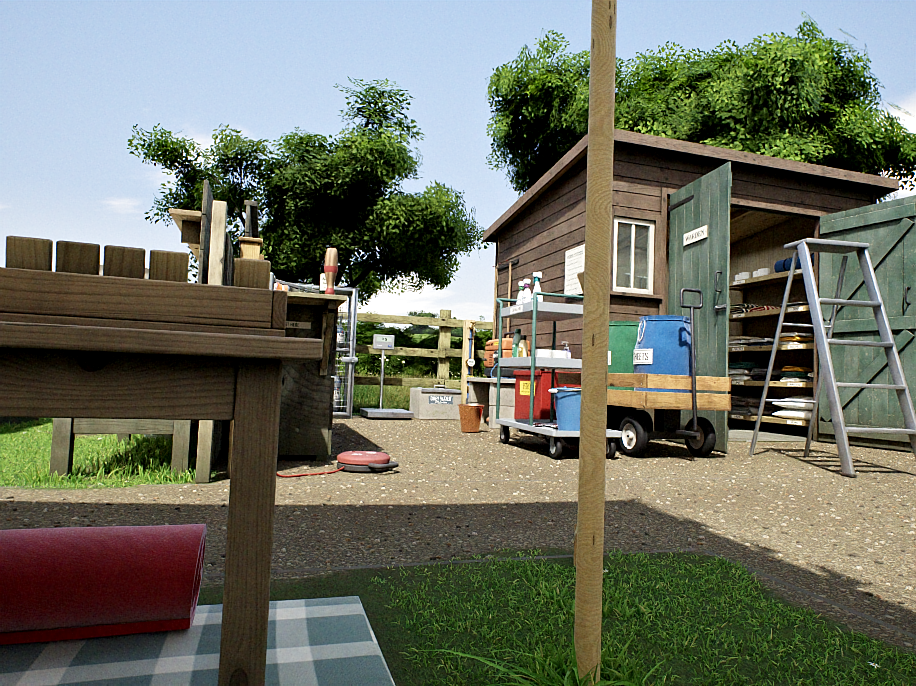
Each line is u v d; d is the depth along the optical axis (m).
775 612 1.209
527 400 4.980
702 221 4.494
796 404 5.862
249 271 0.546
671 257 4.914
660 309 4.923
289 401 2.983
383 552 1.518
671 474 3.047
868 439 4.952
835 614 1.218
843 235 5.237
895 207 4.854
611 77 0.917
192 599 0.995
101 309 0.484
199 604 1.139
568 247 5.306
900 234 4.809
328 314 2.794
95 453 2.947
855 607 1.262
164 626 0.990
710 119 14.755
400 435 4.465
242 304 0.520
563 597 1.252
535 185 5.710
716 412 4.206
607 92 0.914
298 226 19.847
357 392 7.529
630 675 0.891
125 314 0.489
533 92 15.972
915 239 4.729
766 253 6.811
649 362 3.775
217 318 0.513
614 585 1.339
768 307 6.348
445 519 1.895
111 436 3.349
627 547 1.655
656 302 4.938
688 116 15.668
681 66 16.586
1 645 0.938
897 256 4.838
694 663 0.976
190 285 0.507
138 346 0.457
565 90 15.999
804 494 2.614
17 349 0.466
